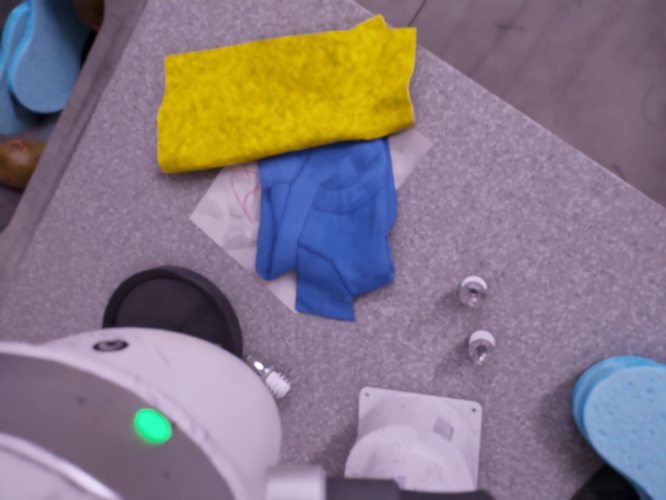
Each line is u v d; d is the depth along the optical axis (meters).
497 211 0.509
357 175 0.524
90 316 0.663
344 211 0.534
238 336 0.595
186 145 0.561
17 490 0.051
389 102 0.502
